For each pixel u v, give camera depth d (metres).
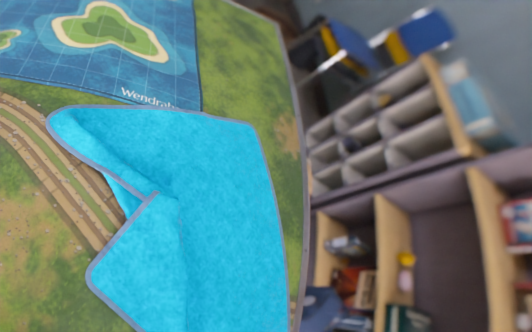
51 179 0.287
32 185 0.286
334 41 0.863
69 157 0.291
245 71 0.323
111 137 0.293
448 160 0.417
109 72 0.313
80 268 0.268
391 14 0.691
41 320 0.260
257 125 0.301
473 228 0.408
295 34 1.243
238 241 0.267
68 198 0.282
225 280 0.259
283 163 0.289
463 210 0.445
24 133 0.298
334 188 1.097
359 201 0.806
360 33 0.911
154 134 0.293
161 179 0.282
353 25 0.954
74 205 0.281
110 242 0.270
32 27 0.335
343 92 1.099
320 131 1.114
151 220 0.262
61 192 0.284
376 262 0.807
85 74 0.311
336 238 1.024
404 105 0.563
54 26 0.335
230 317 0.251
